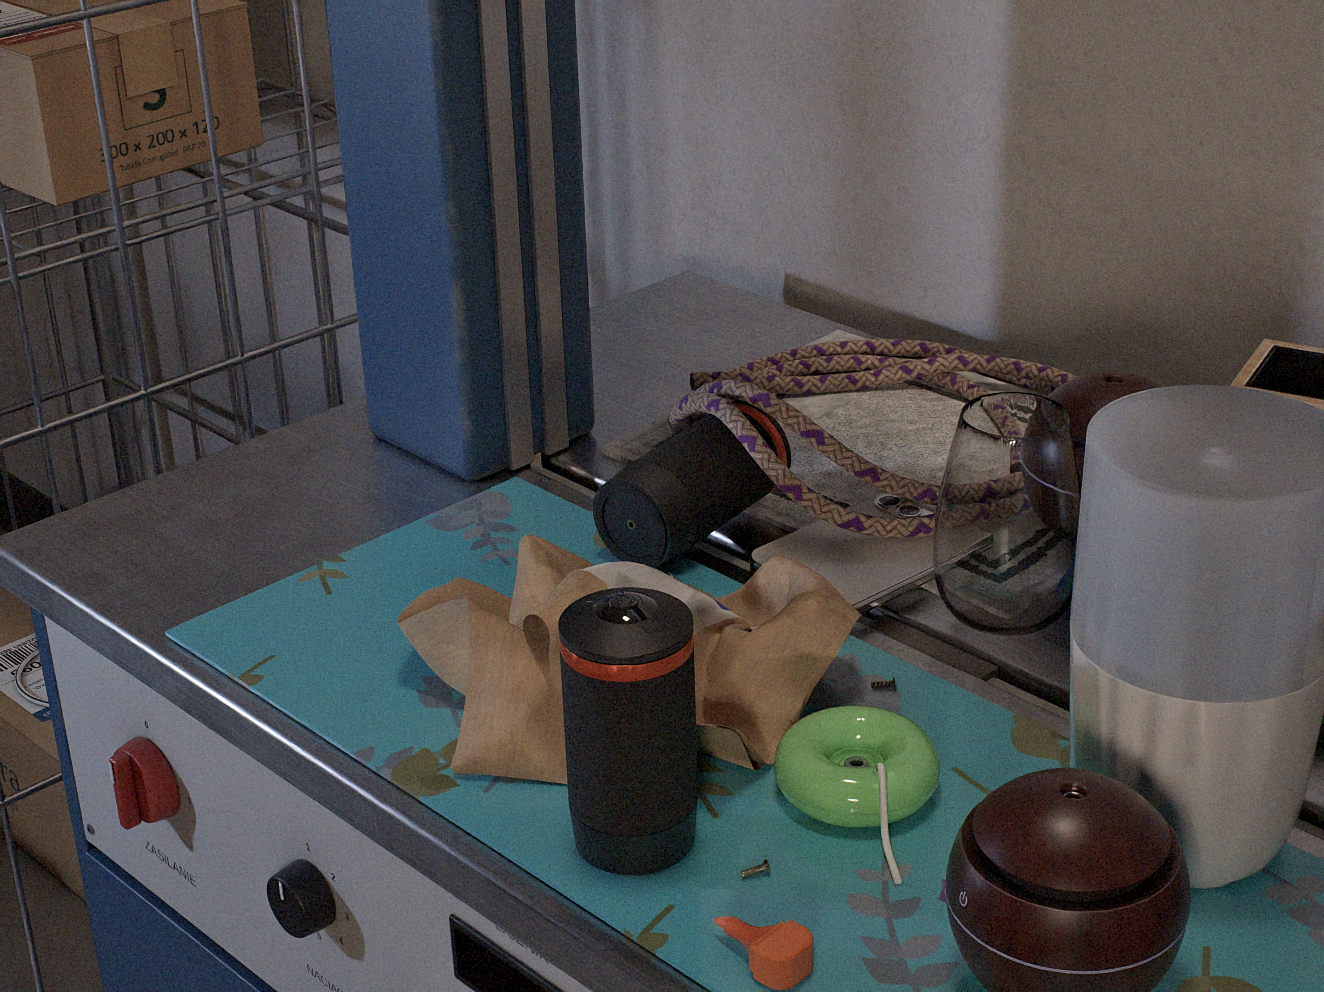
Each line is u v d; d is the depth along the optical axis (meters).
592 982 0.948
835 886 0.963
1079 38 1.406
